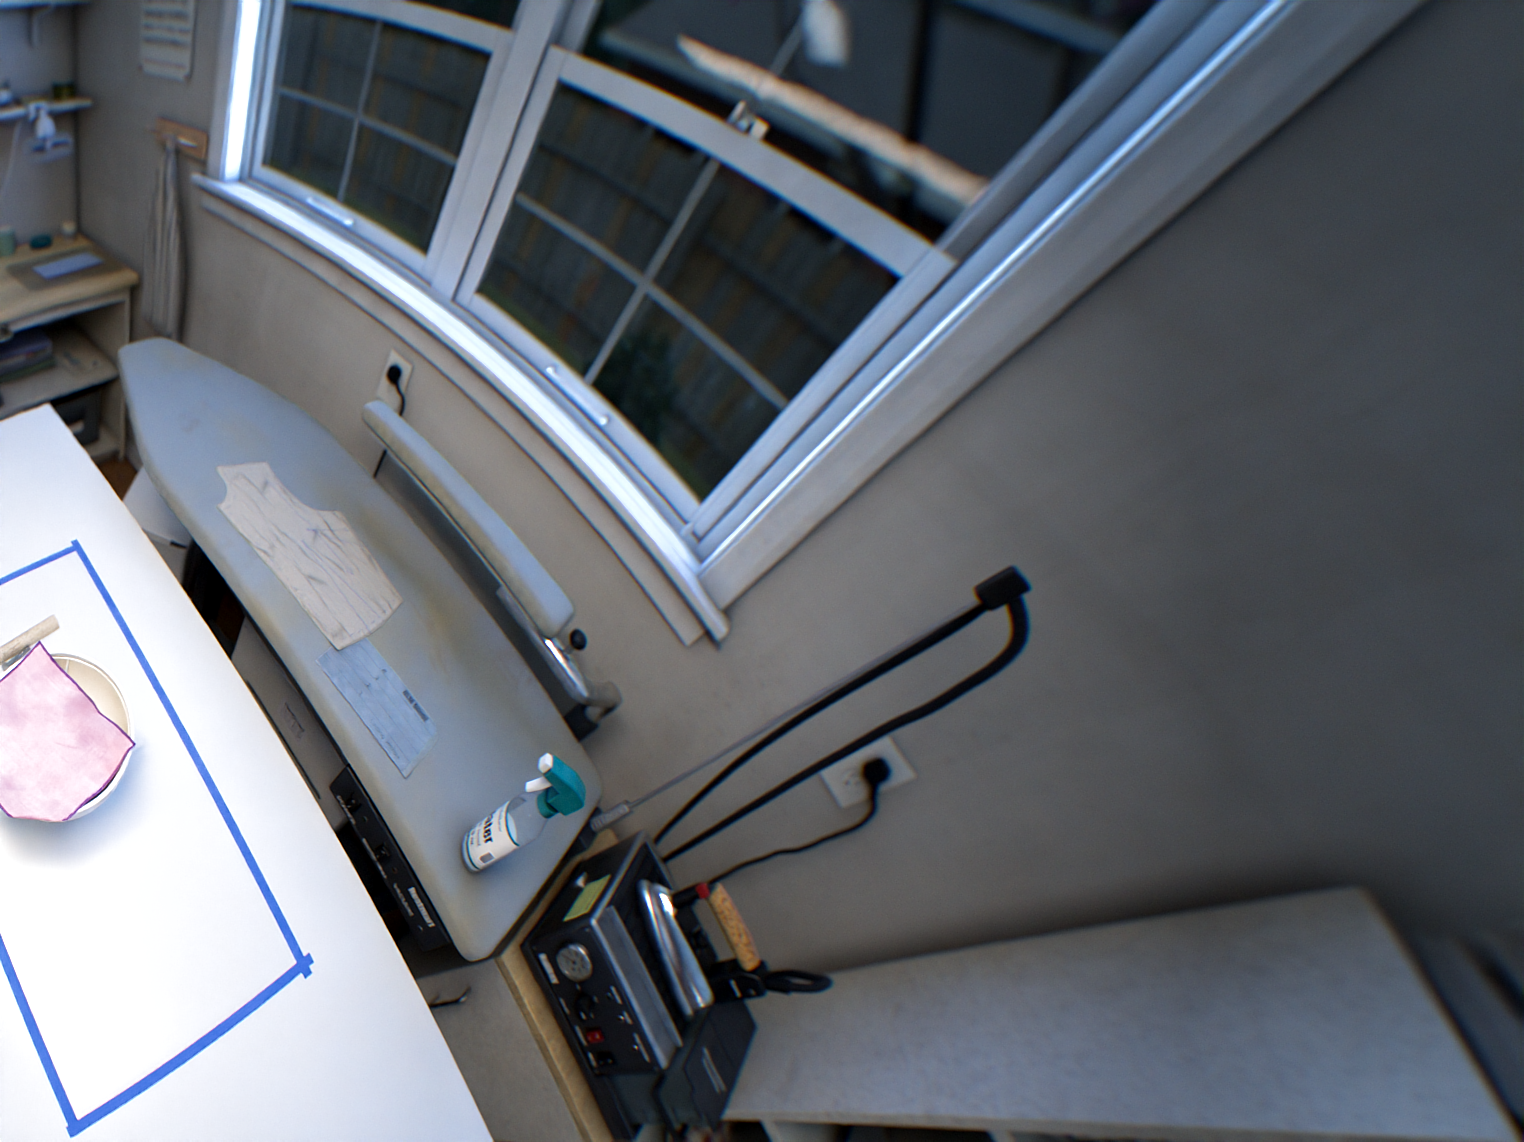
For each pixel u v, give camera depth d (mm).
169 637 971
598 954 577
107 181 1585
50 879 796
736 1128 568
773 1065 421
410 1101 637
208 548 963
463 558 1043
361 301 982
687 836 675
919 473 232
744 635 500
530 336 728
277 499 996
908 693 290
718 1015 476
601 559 721
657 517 607
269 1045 688
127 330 1855
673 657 634
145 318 1754
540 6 401
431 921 742
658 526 597
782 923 503
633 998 530
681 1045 476
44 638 974
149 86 1168
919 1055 236
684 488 563
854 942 387
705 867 645
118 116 1350
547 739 769
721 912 441
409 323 899
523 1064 750
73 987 731
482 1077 876
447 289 833
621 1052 553
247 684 1225
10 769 757
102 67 1273
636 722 741
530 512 836
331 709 804
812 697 328
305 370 1256
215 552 948
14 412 1927
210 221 1281
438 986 957
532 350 735
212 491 1004
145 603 1004
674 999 504
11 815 709
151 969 739
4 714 784
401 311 902
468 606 891
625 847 650
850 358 280
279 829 819
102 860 807
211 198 1214
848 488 304
